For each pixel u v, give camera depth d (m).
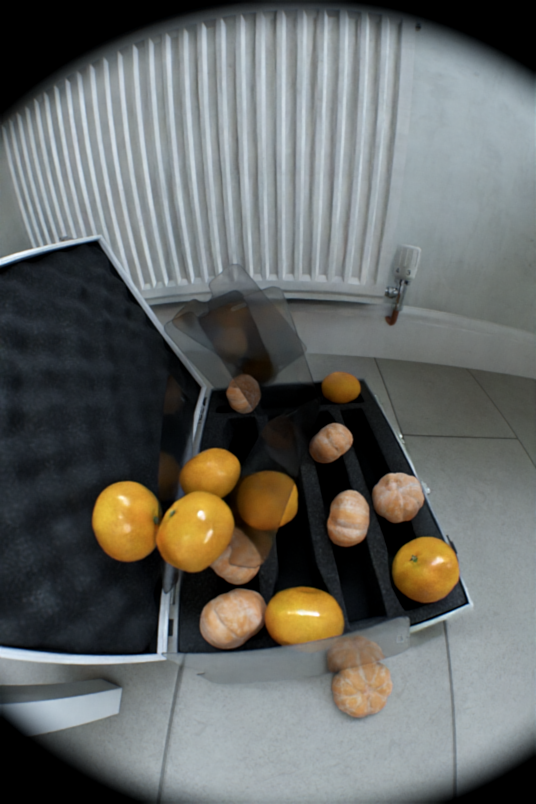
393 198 0.307
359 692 0.130
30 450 0.119
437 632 0.186
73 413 0.165
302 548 0.265
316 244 0.383
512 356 0.552
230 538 0.161
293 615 0.139
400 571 0.182
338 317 0.549
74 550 0.124
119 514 0.134
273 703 0.143
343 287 0.438
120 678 0.139
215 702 0.139
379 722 0.123
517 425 0.431
